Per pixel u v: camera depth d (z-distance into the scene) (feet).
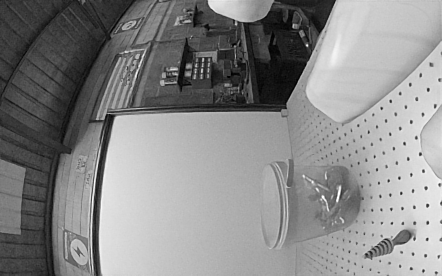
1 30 1.936
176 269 1.770
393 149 0.628
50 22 4.052
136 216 2.051
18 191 3.124
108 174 2.286
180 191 2.178
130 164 2.338
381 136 0.722
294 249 1.805
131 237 1.933
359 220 0.831
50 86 4.903
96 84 6.535
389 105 0.646
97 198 2.134
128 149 2.429
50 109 5.010
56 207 4.400
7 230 2.149
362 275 0.622
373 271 0.546
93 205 2.013
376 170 0.753
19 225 2.763
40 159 4.378
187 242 1.918
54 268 3.343
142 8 9.117
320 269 1.148
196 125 2.528
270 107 2.480
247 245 1.877
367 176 0.828
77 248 3.843
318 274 1.152
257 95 3.219
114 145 2.463
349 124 1.048
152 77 6.321
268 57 3.596
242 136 2.433
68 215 4.317
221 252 1.857
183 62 6.100
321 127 1.482
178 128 2.522
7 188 2.671
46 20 3.943
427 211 0.332
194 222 2.019
